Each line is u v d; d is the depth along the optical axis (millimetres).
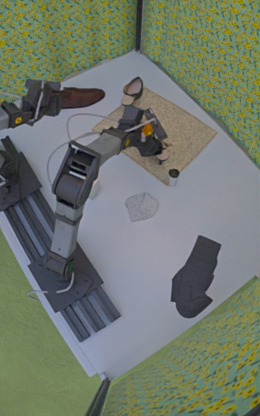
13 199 1094
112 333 976
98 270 1059
